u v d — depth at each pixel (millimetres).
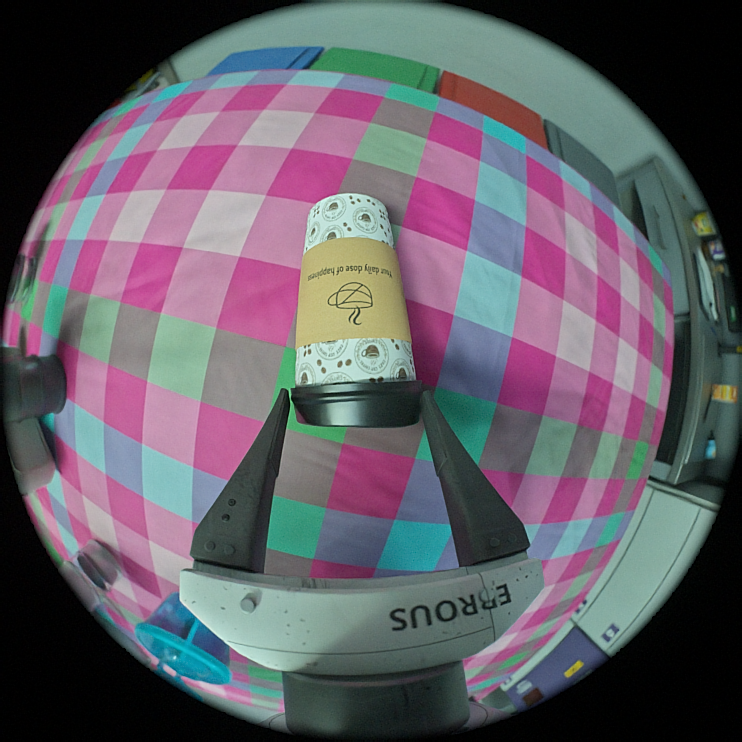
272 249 217
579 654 314
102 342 193
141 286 199
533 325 252
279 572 227
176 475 211
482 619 61
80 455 188
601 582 449
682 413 361
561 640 435
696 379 318
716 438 373
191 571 66
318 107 213
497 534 94
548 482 264
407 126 228
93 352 191
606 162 535
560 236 257
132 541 200
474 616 62
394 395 149
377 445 235
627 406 284
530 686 356
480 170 240
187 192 200
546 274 254
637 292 284
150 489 206
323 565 233
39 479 125
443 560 250
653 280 295
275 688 229
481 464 250
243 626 54
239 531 87
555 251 255
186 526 212
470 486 115
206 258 209
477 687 296
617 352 276
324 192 220
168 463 209
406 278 233
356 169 223
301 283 172
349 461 232
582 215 263
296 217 218
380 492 237
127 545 198
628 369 281
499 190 244
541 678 353
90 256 182
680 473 318
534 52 249
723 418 353
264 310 219
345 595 70
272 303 219
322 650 52
